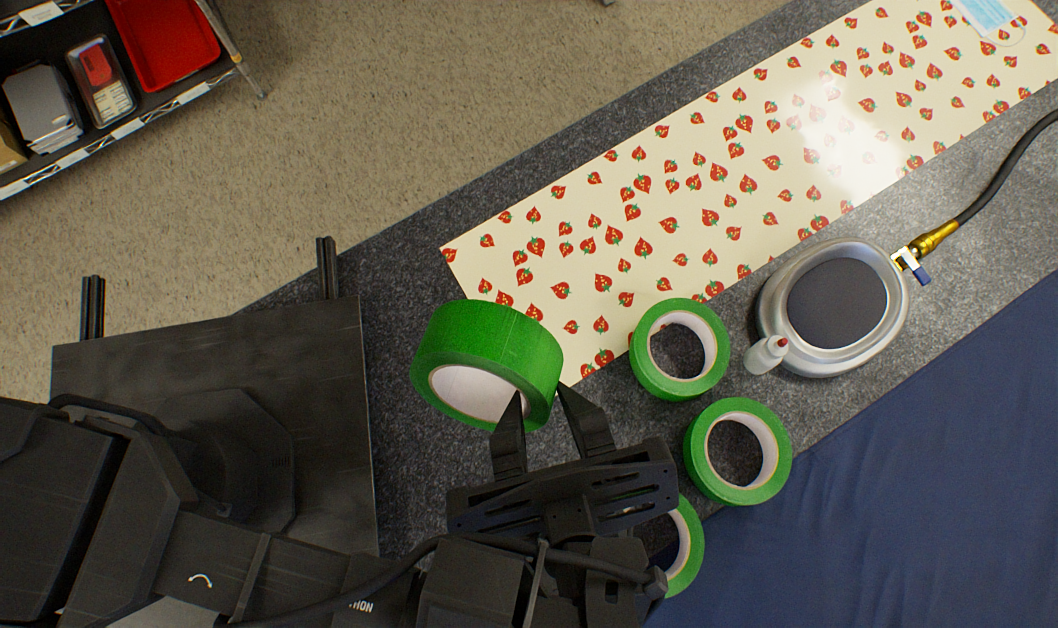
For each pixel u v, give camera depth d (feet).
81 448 1.128
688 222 2.836
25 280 6.114
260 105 6.635
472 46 6.832
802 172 2.903
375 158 6.468
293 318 2.628
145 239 6.228
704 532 2.483
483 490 1.396
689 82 3.036
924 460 2.556
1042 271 2.779
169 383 2.554
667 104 3.003
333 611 1.093
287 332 2.612
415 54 6.804
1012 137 2.962
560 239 2.814
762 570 2.445
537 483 1.335
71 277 6.122
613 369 2.658
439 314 1.625
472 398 1.772
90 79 6.027
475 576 1.046
